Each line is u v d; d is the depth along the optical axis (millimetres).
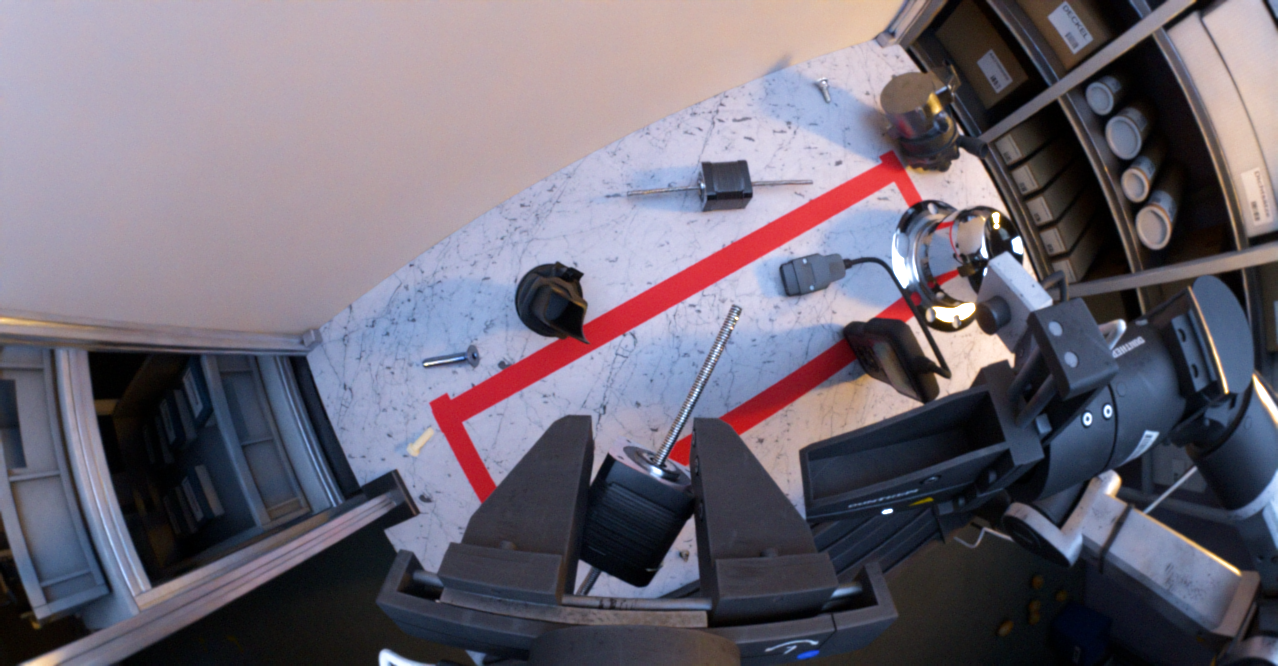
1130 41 240
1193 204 380
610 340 418
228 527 499
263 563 198
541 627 86
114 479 1010
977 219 313
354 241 330
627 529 150
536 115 321
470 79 241
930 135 347
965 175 417
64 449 130
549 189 433
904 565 346
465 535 112
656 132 434
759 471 139
